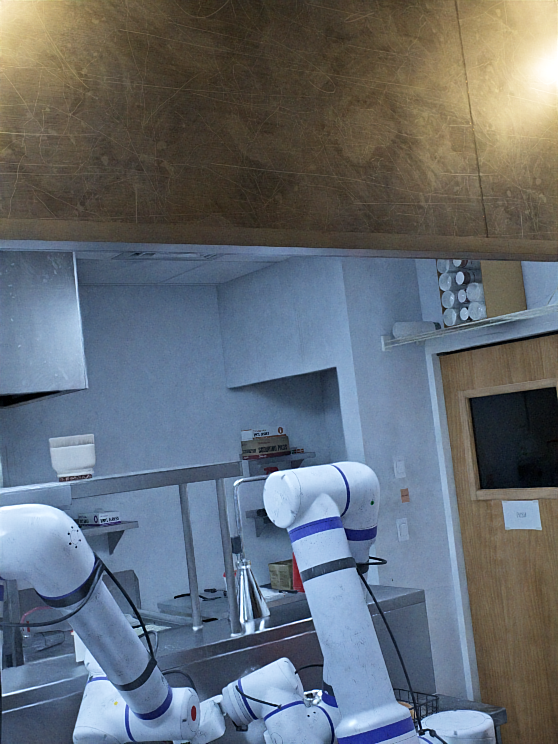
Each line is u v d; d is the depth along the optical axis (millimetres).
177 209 1122
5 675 2474
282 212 1211
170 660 2522
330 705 2207
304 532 2001
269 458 5764
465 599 5069
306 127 1251
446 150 1398
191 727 1886
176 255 4728
